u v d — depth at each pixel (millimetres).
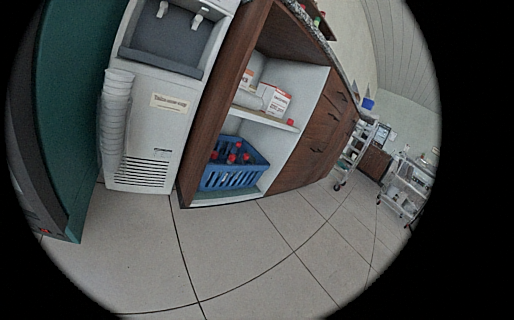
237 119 994
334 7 928
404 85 1779
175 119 450
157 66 340
